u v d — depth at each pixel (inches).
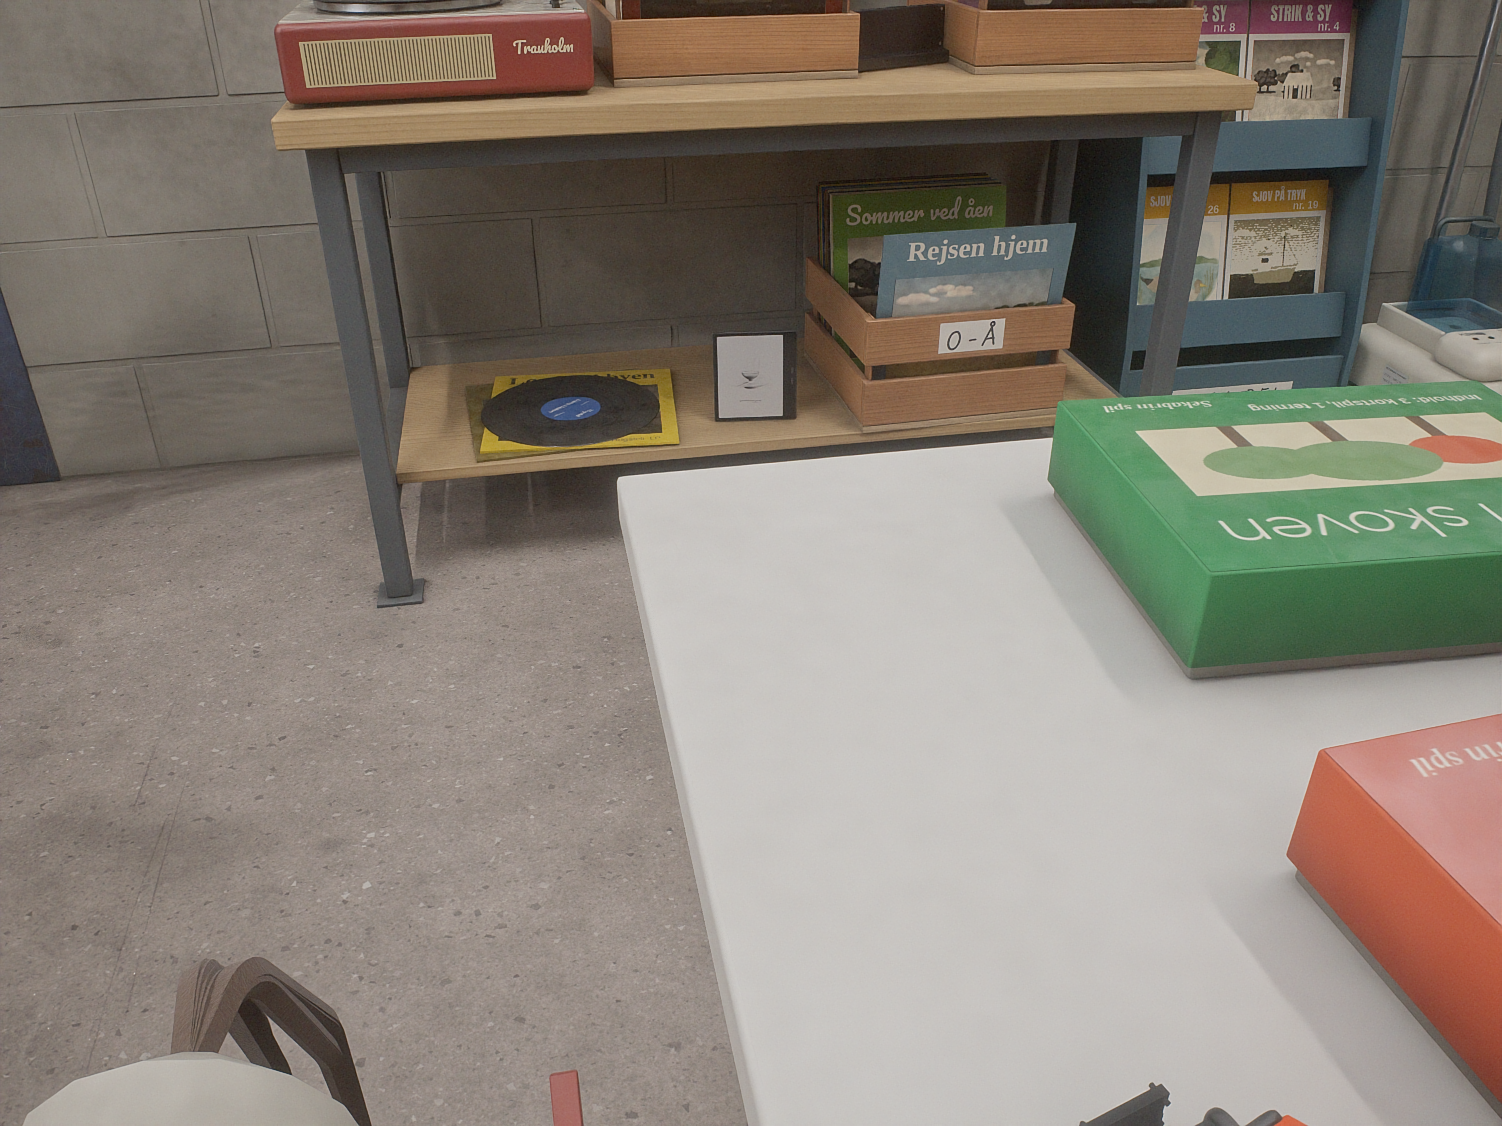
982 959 13.32
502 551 79.05
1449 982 11.81
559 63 61.07
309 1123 19.06
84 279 81.71
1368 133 85.48
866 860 14.66
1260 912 13.87
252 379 87.55
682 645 18.68
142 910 51.95
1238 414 21.50
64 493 86.70
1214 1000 12.80
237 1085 18.64
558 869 54.16
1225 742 16.56
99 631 71.00
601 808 57.65
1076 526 21.86
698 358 87.65
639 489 23.29
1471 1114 11.55
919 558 20.96
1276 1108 11.66
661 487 23.36
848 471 23.93
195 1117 17.93
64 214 79.39
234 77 77.26
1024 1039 12.40
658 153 63.46
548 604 73.42
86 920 51.43
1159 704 17.32
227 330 85.40
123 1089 18.12
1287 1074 11.99
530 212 85.51
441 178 83.03
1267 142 84.26
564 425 76.47
